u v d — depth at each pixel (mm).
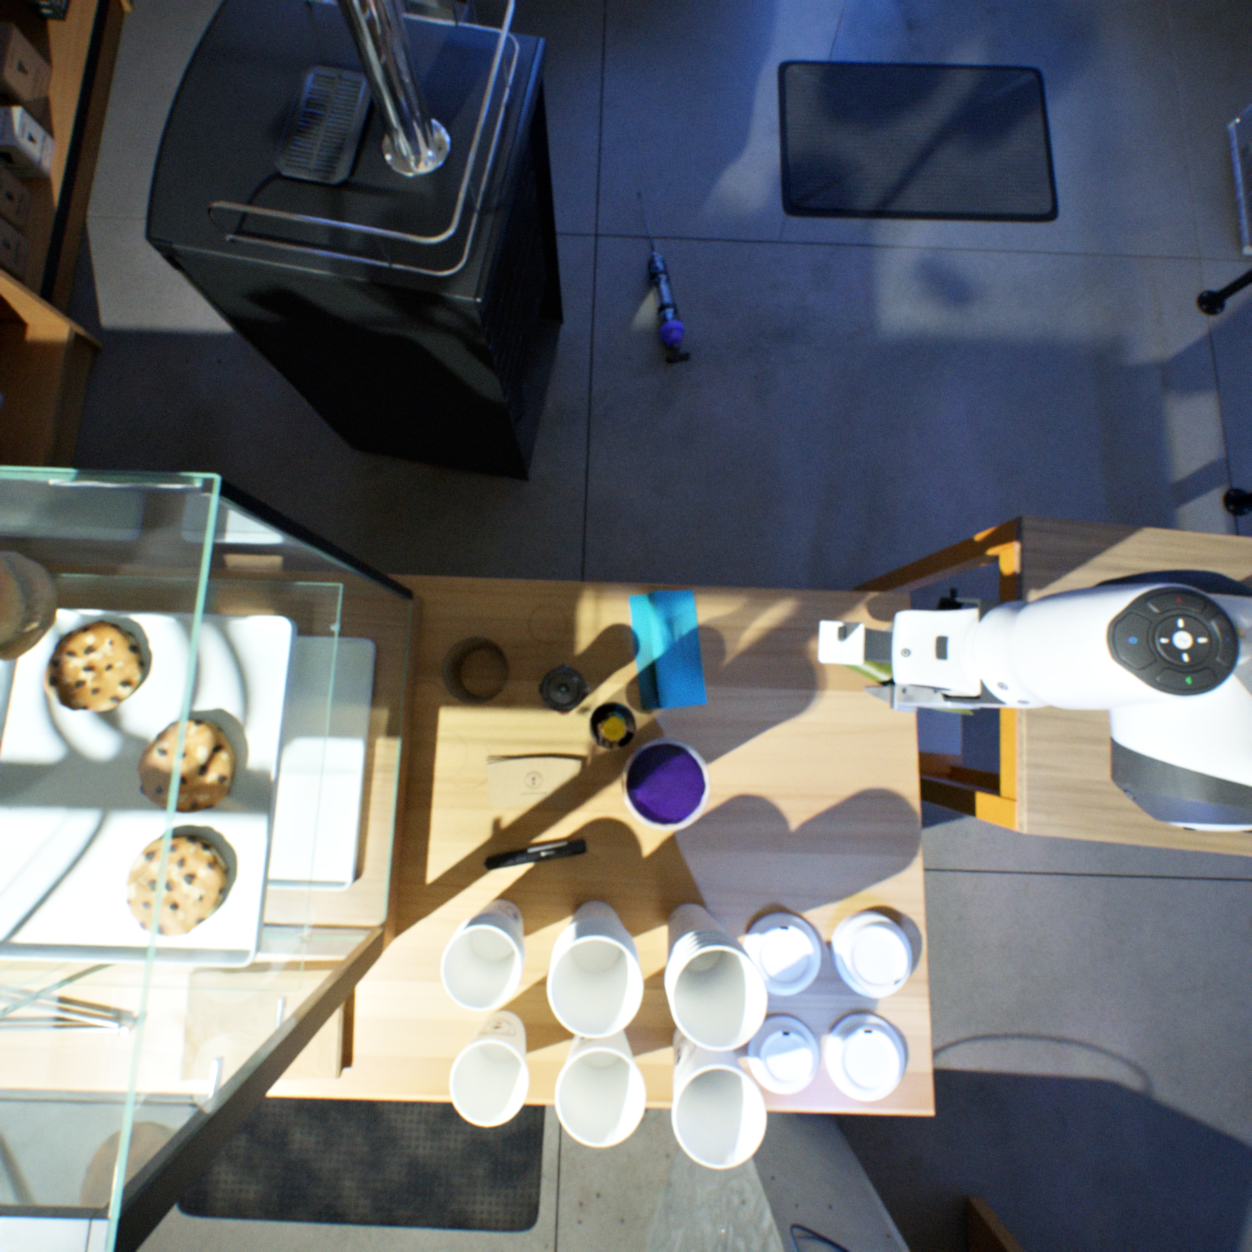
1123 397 1874
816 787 798
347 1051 742
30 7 1868
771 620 832
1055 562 840
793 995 758
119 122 1986
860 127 2005
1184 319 1918
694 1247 1271
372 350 1183
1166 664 372
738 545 1786
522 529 1786
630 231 1945
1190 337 1909
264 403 1839
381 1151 1519
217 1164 1511
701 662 820
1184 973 1616
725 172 1983
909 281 1928
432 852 780
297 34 1036
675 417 1847
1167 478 1834
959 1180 1533
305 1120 1528
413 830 784
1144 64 2068
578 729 806
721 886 777
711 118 2014
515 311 1353
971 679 505
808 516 1803
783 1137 1336
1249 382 1887
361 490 1799
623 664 820
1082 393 1875
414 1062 741
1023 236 1958
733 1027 608
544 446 1827
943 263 1940
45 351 1728
